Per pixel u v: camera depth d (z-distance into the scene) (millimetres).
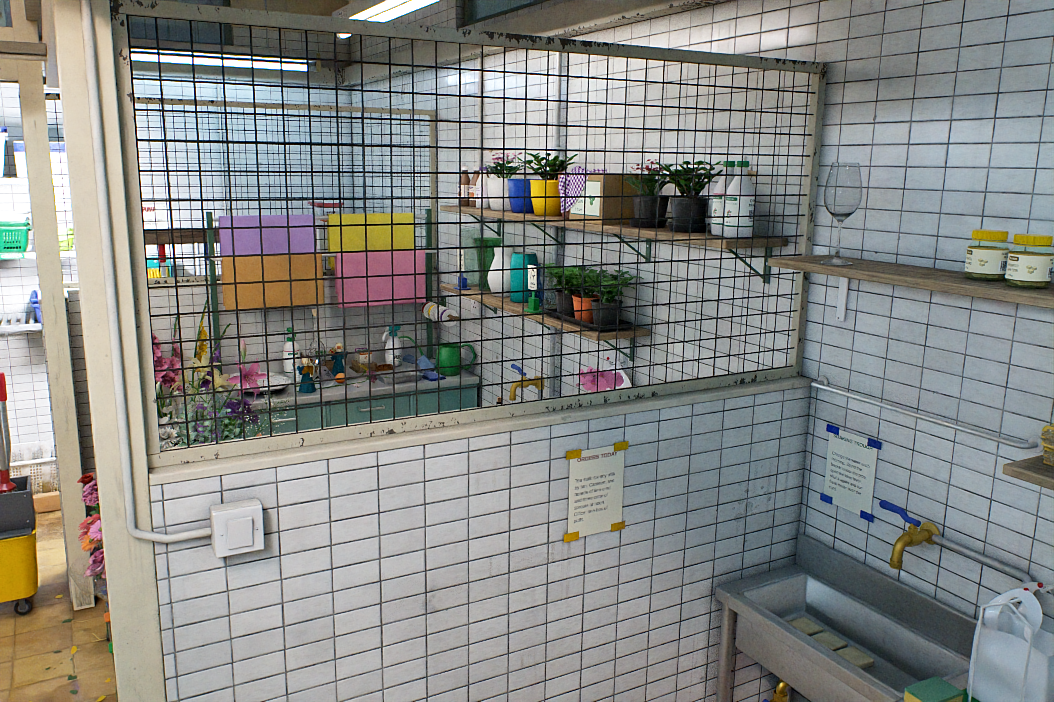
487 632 1926
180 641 1597
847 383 2170
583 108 3112
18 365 4809
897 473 2062
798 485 2326
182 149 4998
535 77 3391
